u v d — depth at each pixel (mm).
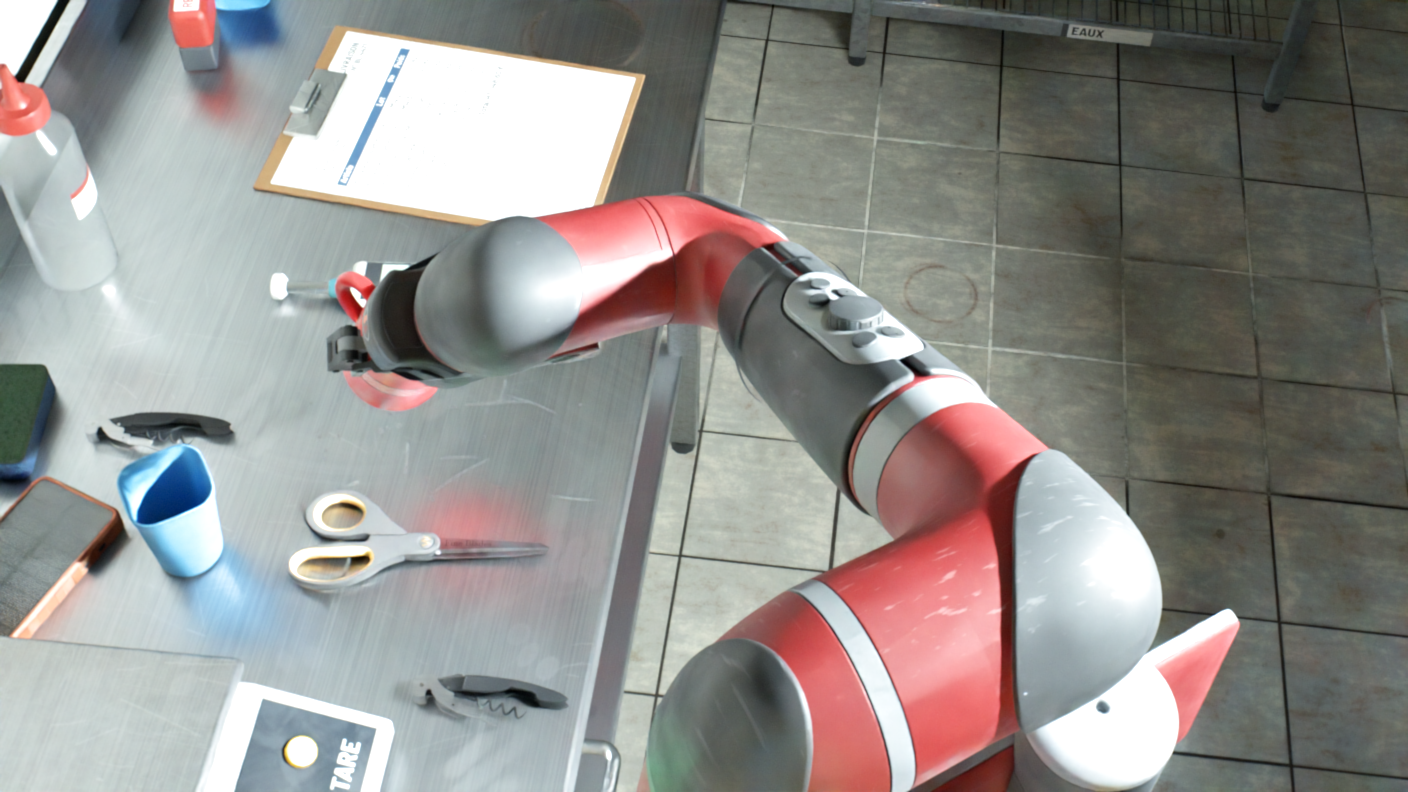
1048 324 2768
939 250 2850
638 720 2293
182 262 1629
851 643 787
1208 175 3006
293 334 1586
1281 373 2739
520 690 1378
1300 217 2956
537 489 1500
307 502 1476
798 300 1040
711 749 782
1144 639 837
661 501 2509
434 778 1331
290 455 1504
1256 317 2809
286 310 1602
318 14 1854
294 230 1663
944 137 3015
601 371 1584
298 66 1803
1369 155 3062
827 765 773
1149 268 2858
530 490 1499
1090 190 2960
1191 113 3097
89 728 1246
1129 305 2805
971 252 2853
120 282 1609
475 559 1453
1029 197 2940
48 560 1404
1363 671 2416
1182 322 2790
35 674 1269
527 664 1396
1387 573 2520
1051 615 809
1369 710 2379
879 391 953
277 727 1285
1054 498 849
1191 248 2893
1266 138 3071
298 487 1484
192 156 1714
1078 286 2823
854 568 827
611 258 1116
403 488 1491
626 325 1136
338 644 1395
